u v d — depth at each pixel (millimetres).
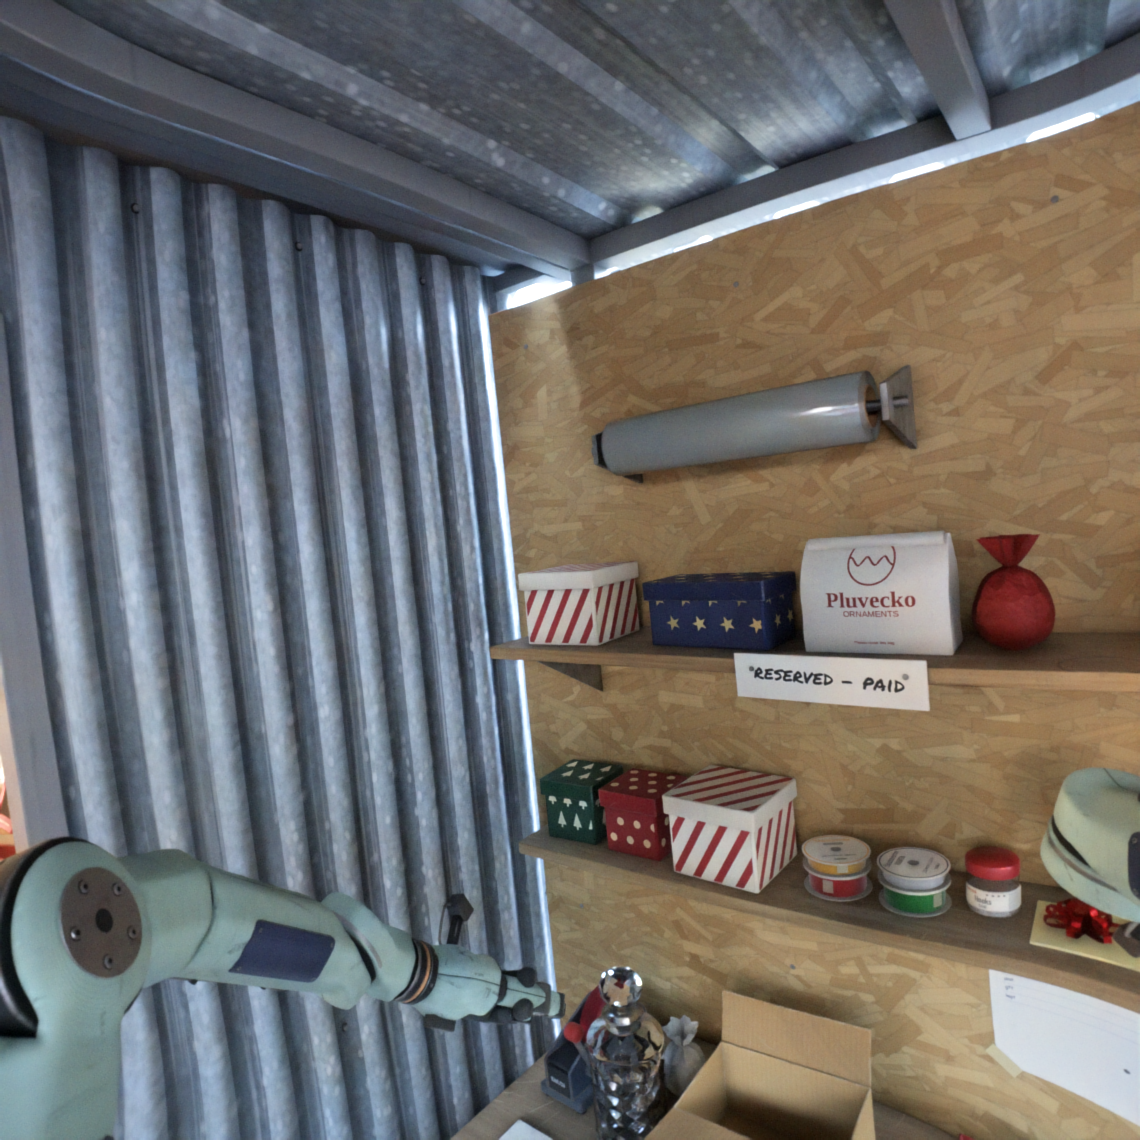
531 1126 999
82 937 357
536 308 1216
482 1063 1233
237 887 523
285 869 976
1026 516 821
